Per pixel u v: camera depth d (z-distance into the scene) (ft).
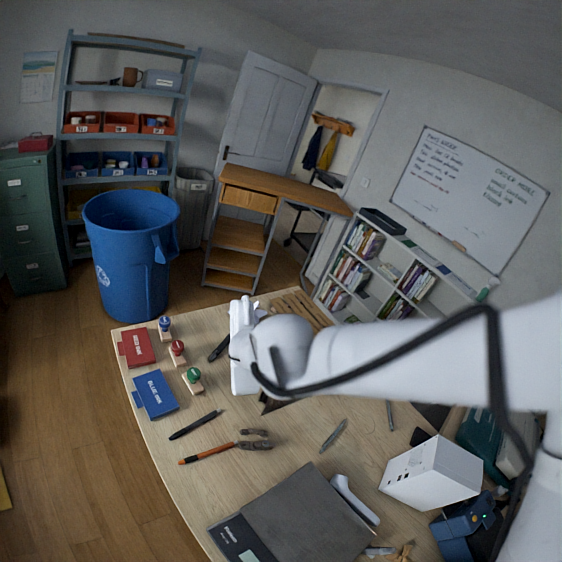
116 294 4.517
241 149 7.495
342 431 1.825
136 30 3.742
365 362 0.596
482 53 2.706
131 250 3.972
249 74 5.851
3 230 3.197
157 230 4.088
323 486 1.285
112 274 4.203
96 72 3.897
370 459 1.652
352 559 0.871
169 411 1.501
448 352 0.436
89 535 1.660
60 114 3.354
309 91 7.285
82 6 2.468
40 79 3.024
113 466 2.741
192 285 6.883
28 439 2.259
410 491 1.256
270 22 5.344
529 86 2.605
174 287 6.573
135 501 2.449
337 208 5.987
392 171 6.026
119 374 4.098
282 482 1.256
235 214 9.094
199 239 7.977
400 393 0.534
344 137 12.581
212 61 5.484
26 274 4.058
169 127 5.266
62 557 1.133
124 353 1.699
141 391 1.521
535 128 3.066
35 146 3.134
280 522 1.032
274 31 5.658
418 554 0.964
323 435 1.758
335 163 13.402
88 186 5.653
